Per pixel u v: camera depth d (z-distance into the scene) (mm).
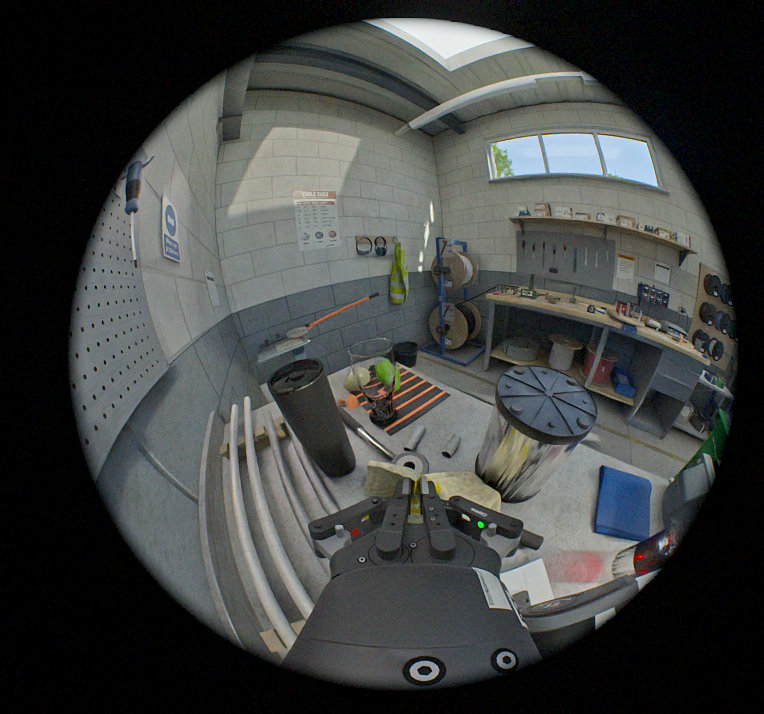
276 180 896
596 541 81
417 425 357
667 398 578
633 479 113
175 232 210
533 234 1538
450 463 287
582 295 1397
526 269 1792
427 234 2231
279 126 597
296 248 1277
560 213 1090
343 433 256
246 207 844
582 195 895
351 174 1292
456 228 2237
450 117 1105
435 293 2686
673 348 412
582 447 237
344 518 83
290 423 200
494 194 1623
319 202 1234
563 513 150
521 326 2136
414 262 2232
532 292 1461
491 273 2173
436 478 242
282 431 344
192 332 354
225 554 85
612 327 888
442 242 1766
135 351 89
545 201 1245
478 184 1682
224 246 852
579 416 135
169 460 110
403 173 1646
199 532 80
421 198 1958
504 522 70
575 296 1456
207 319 519
